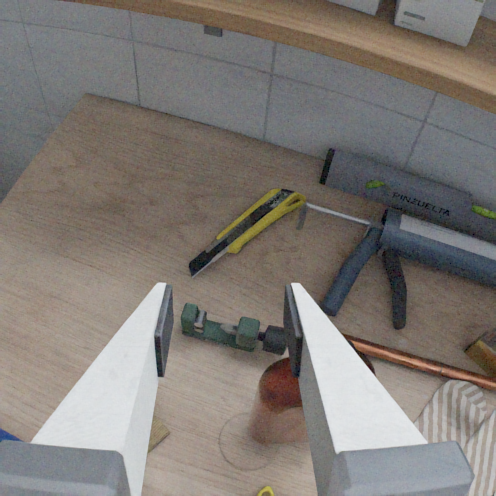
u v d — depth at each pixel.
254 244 0.623
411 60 0.381
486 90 0.371
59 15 0.629
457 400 0.514
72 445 0.092
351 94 0.596
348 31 0.394
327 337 0.136
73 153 0.682
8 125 0.902
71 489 0.078
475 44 0.407
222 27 0.413
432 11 0.383
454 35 0.395
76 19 0.628
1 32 0.688
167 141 0.702
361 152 0.671
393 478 0.082
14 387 0.508
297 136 0.688
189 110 0.716
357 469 0.085
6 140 0.950
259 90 0.642
